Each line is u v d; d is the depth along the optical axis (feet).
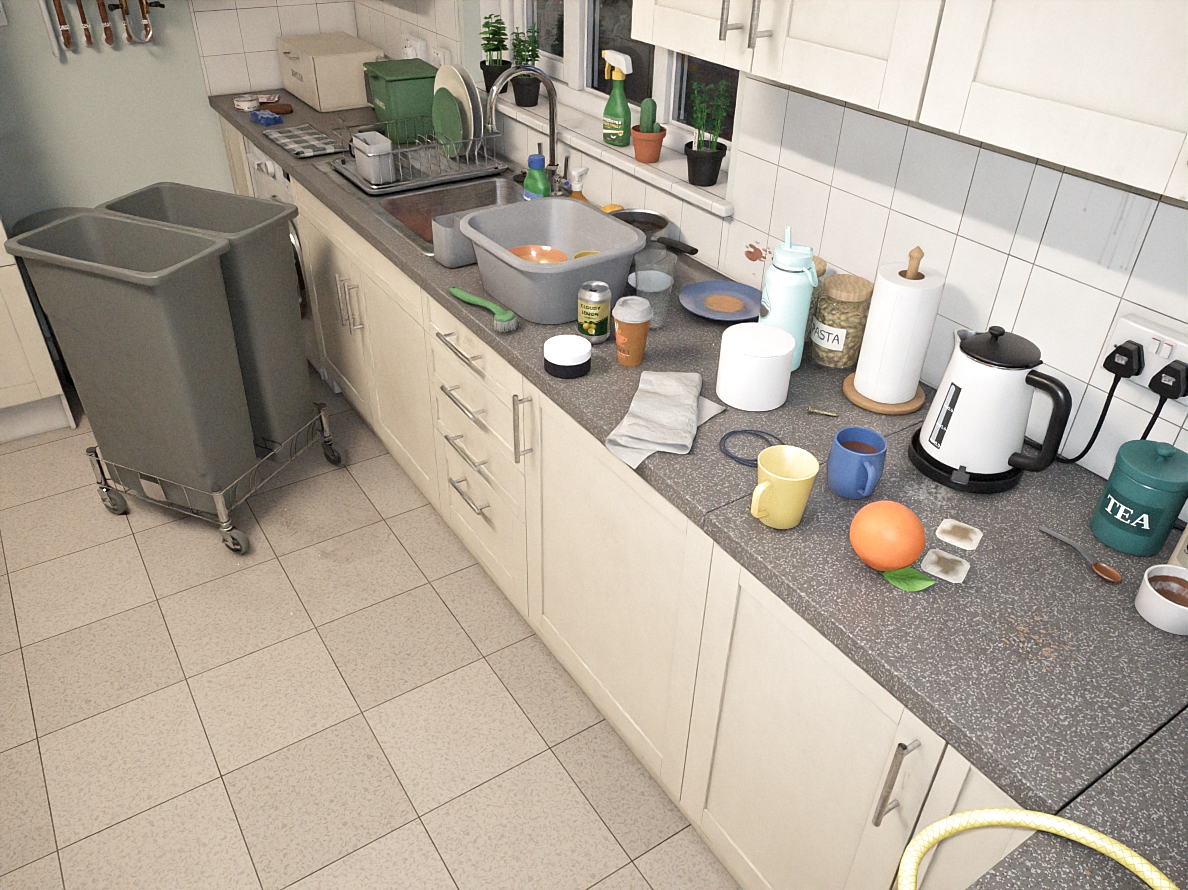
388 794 6.484
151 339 7.372
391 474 9.698
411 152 9.322
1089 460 4.836
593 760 6.762
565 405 5.424
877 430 5.141
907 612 3.931
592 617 6.267
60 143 10.488
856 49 4.103
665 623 5.394
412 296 7.391
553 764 6.725
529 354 5.795
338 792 6.489
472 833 6.247
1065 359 4.780
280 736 6.876
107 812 6.316
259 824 6.267
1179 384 4.127
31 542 8.654
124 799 6.403
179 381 7.567
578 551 6.136
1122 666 3.700
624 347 5.610
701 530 4.714
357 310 8.751
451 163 9.043
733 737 5.102
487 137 8.616
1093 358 4.648
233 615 7.916
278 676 7.360
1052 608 3.972
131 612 7.918
